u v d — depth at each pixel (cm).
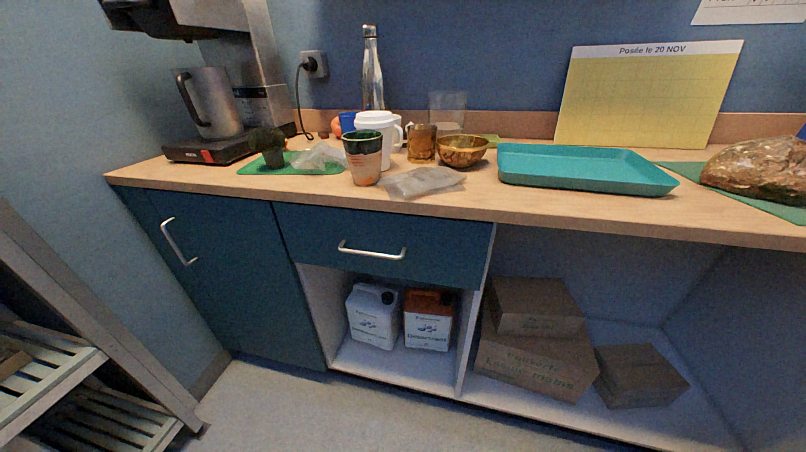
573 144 73.3
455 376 90.5
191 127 85.4
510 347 80.2
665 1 60.0
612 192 47.1
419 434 88.3
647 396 78.7
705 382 86.6
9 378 54.6
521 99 77.1
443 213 47.2
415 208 48.0
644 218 40.2
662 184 43.5
